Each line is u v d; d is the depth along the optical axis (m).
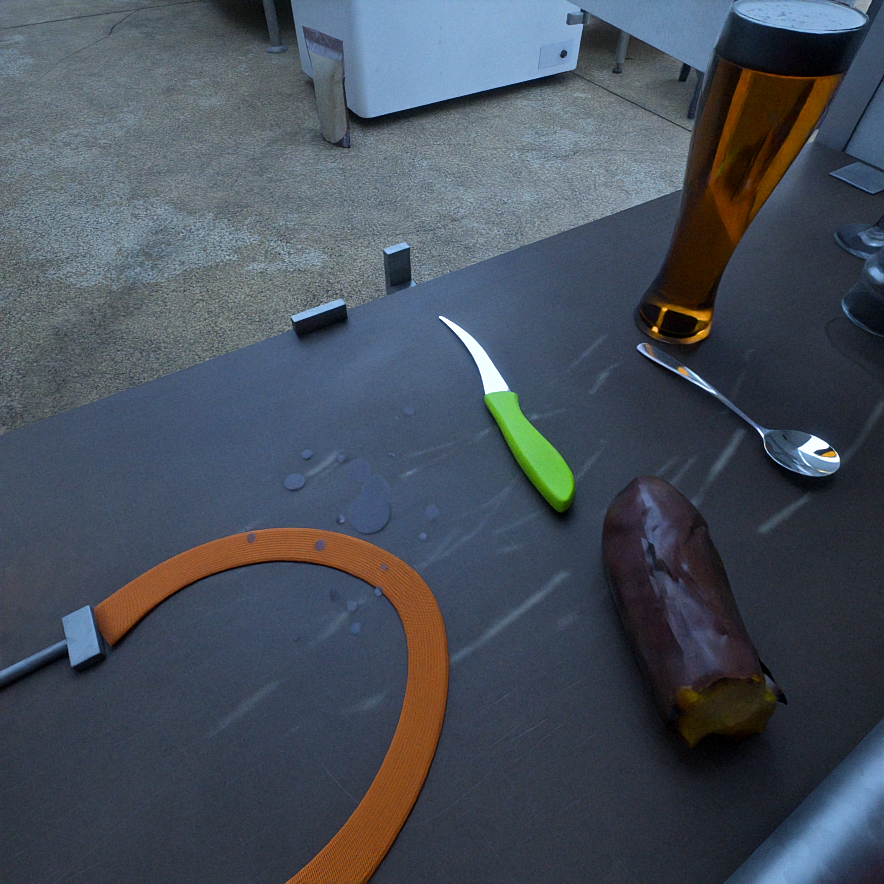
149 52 2.264
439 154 1.723
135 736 0.298
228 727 0.301
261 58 2.232
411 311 0.523
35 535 0.373
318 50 1.589
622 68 2.196
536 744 0.297
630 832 0.274
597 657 0.326
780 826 0.255
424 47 1.727
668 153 1.740
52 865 0.264
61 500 0.390
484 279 0.556
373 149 1.740
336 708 0.308
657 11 0.930
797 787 0.286
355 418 0.440
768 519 0.386
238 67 2.168
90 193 1.557
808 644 0.332
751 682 0.267
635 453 0.421
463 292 0.542
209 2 2.703
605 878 0.263
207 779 0.286
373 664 0.323
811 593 0.352
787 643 0.332
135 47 2.299
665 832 0.274
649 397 0.457
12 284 1.295
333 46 1.547
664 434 0.432
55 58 2.212
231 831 0.273
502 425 0.421
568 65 2.045
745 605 0.347
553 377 0.470
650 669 0.289
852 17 0.337
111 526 0.378
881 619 0.342
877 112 0.690
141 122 1.849
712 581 0.298
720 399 0.446
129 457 0.414
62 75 2.101
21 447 0.419
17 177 1.610
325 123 1.722
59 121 1.848
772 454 0.414
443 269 1.346
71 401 1.068
